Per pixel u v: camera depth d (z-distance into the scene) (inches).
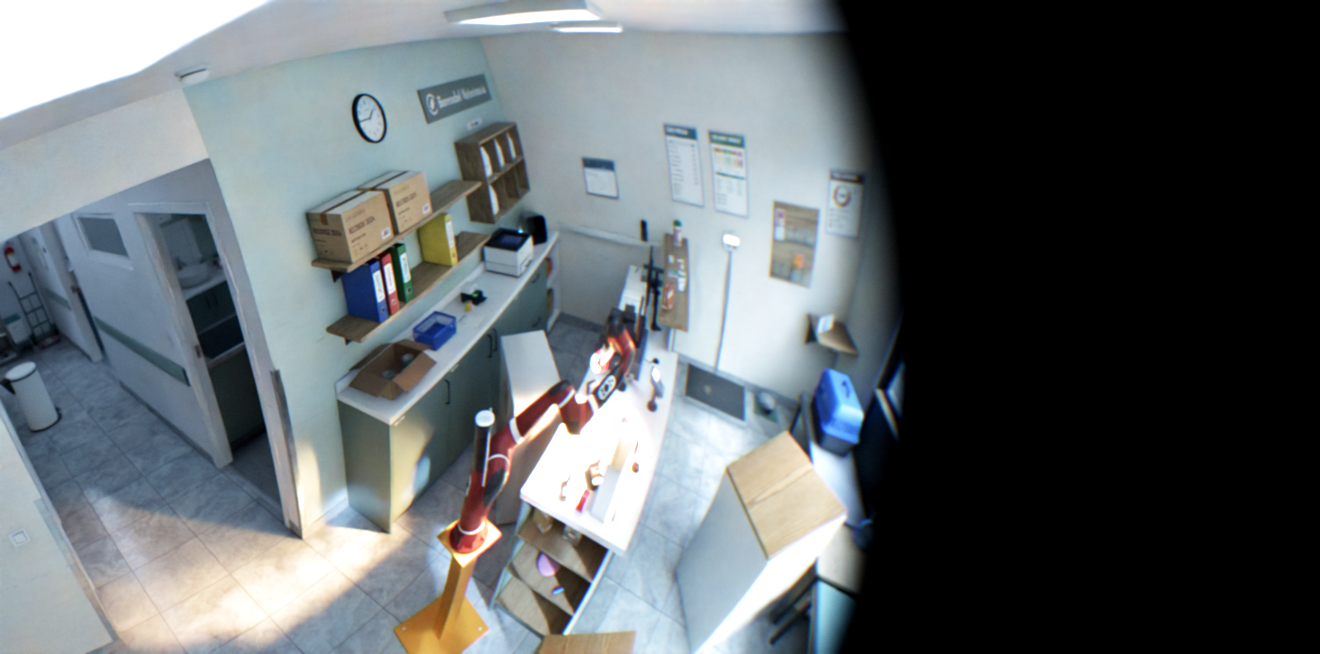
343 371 107.12
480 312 101.46
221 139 90.07
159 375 181.02
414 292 97.45
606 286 86.39
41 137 82.96
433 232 100.53
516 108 105.23
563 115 82.81
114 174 86.86
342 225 87.13
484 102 108.53
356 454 106.47
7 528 94.61
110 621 113.50
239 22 28.89
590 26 32.09
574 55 63.22
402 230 91.59
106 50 19.45
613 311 53.50
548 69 79.65
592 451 42.97
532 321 106.12
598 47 49.30
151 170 88.18
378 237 89.87
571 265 104.35
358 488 109.54
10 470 92.46
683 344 43.25
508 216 119.69
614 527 27.88
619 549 24.15
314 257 99.47
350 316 102.54
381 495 99.88
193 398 157.04
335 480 113.62
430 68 100.70
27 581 98.04
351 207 87.35
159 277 141.91
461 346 95.29
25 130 62.34
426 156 104.11
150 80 53.86
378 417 93.55
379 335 108.42
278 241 96.64
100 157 85.78
